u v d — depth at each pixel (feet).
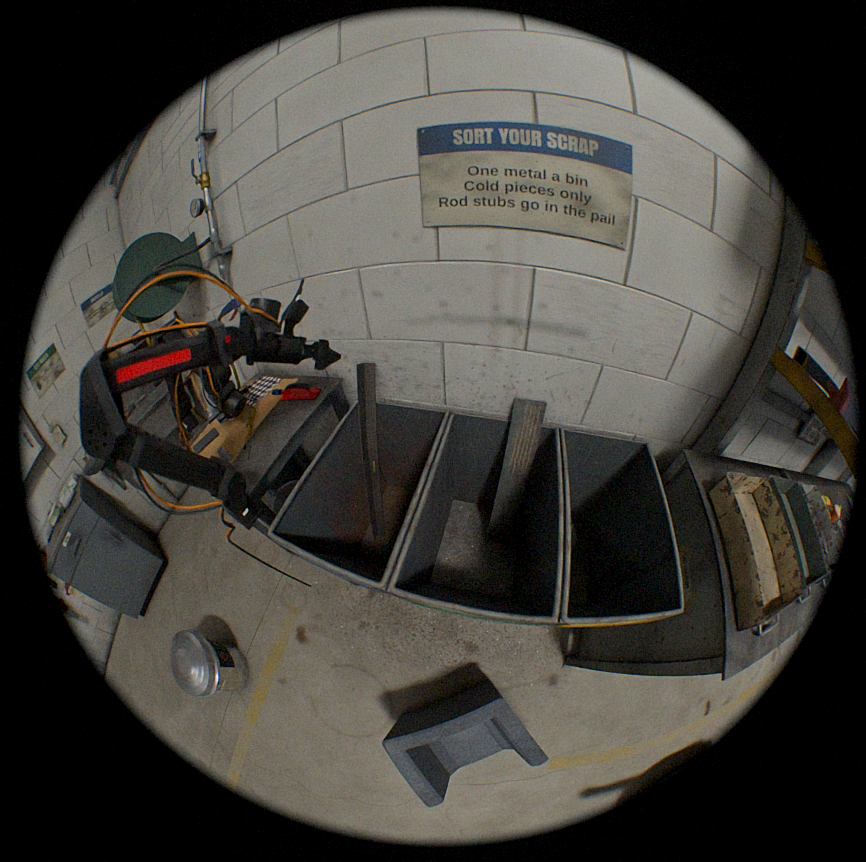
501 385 2.093
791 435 0.922
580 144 0.634
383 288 1.734
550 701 1.791
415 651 2.627
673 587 1.012
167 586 2.520
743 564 0.586
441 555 2.936
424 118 0.723
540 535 1.992
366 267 1.634
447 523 3.272
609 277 1.212
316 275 1.746
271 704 1.552
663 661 0.800
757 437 1.285
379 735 1.514
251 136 0.672
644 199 0.733
